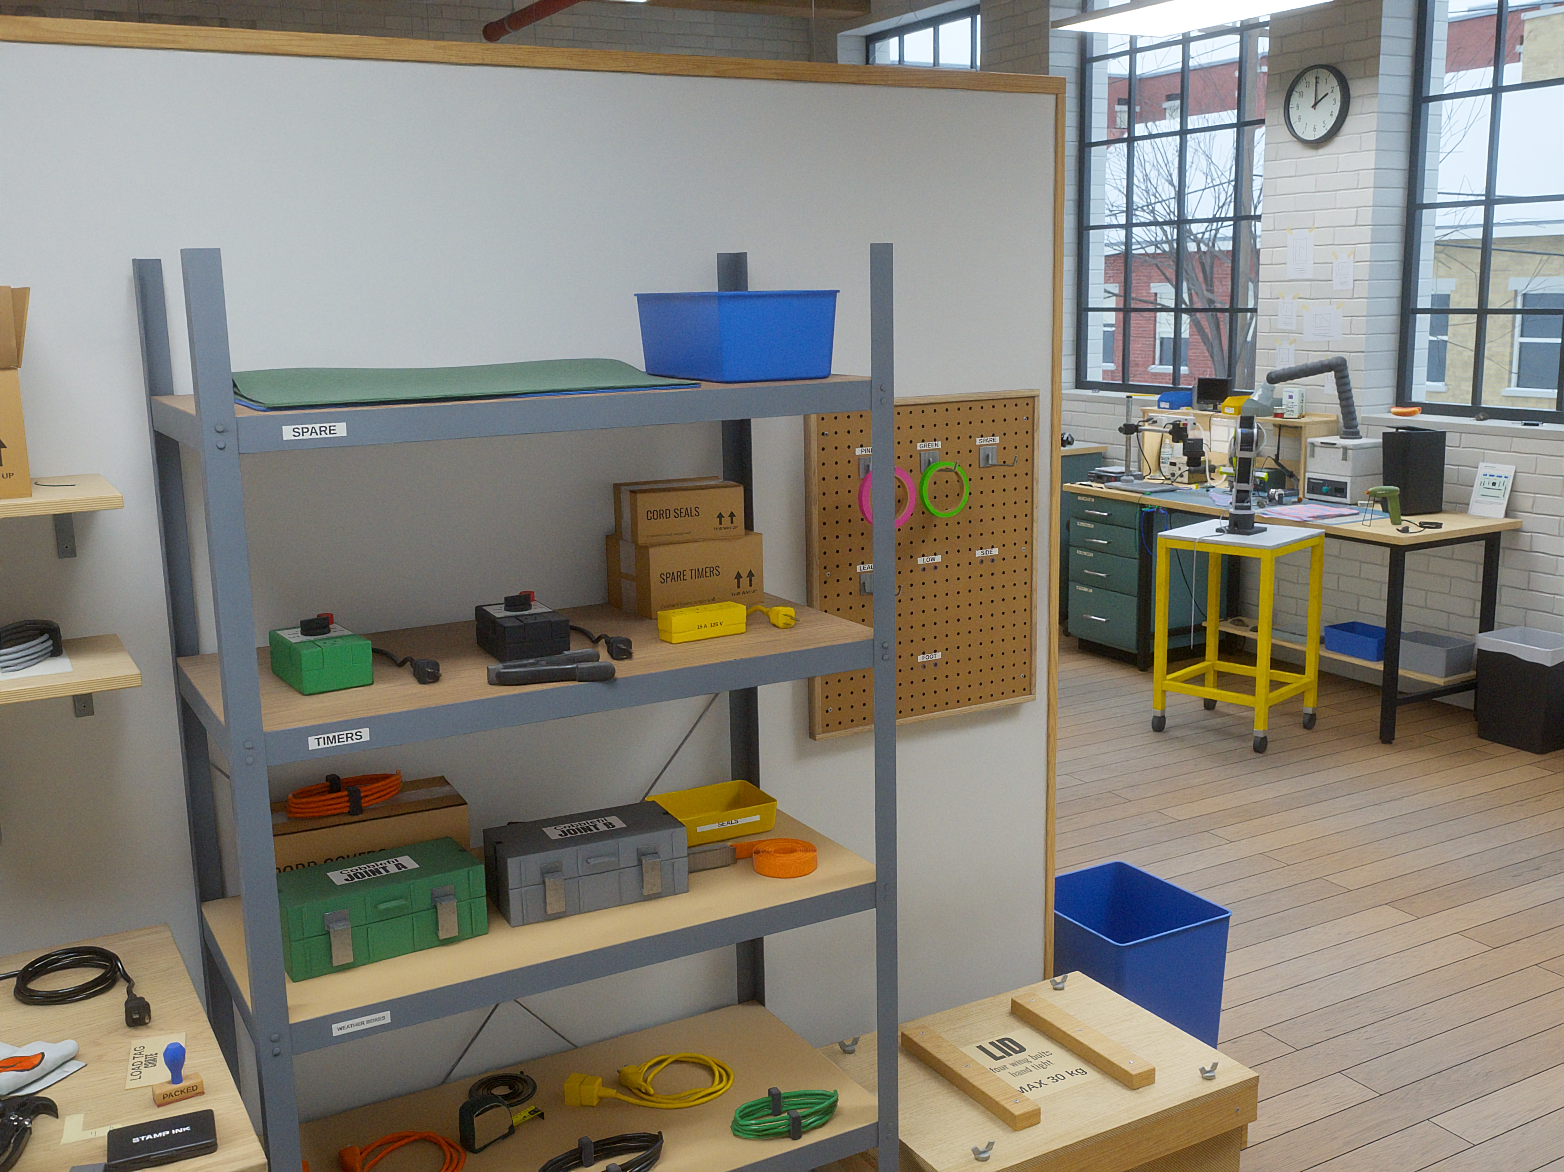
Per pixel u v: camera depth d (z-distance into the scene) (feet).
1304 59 21.462
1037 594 9.428
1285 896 14.325
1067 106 26.478
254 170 6.838
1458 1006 12.114
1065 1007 9.166
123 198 6.598
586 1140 7.133
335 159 7.000
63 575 6.718
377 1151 7.309
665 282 7.891
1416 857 15.207
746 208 8.050
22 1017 6.192
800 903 7.046
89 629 6.805
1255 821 16.305
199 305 5.375
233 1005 7.388
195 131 6.695
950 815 9.369
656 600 7.491
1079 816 16.573
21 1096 5.577
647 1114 7.583
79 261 6.554
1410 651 19.844
